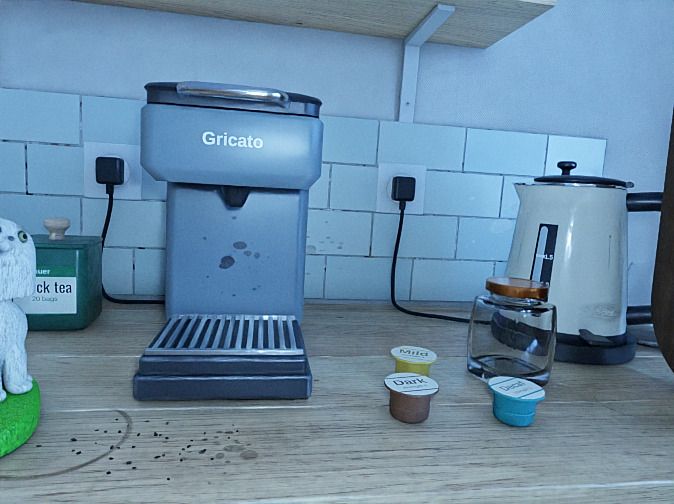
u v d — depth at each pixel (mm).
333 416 386
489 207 799
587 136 819
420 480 307
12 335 341
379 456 332
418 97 763
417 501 294
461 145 777
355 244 770
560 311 557
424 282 798
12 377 346
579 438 374
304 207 495
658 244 533
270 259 494
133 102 689
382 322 673
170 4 655
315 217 754
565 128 810
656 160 846
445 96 770
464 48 764
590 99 811
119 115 689
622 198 559
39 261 535
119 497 273
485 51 771
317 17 671
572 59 796
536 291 451
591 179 550
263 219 488
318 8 637
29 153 677
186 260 481
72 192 692
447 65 764
